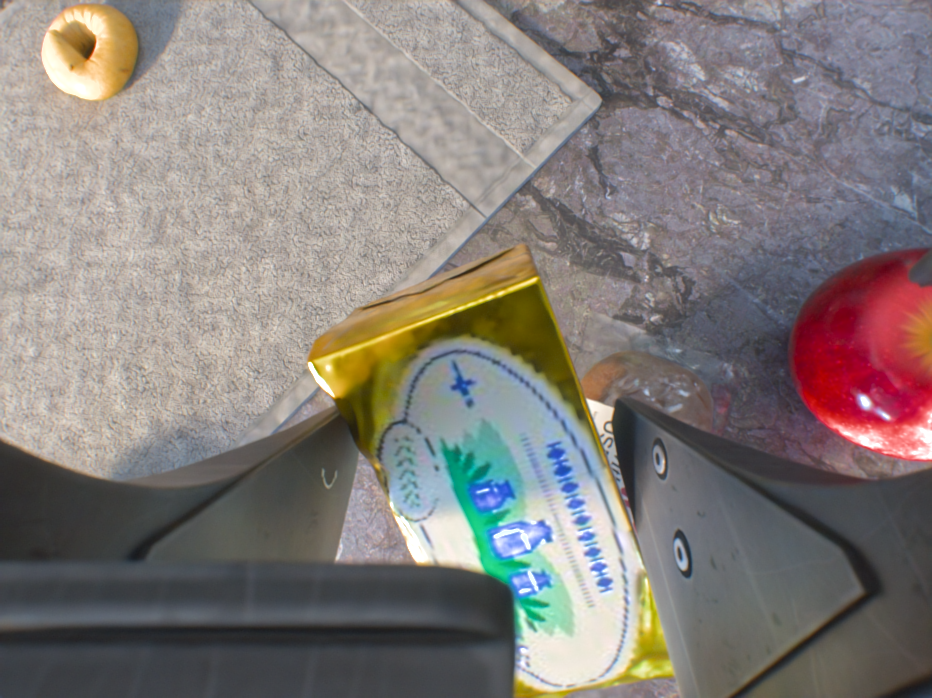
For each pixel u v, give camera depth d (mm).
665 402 220
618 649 146
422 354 122
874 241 267
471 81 310
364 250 300
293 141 319
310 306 298
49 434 305
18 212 337
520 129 300
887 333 194
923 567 51
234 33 340
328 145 316
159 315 310
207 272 311
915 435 195
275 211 312
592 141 297
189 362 301
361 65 323
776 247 273
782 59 291
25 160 344
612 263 283
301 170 315
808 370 216
